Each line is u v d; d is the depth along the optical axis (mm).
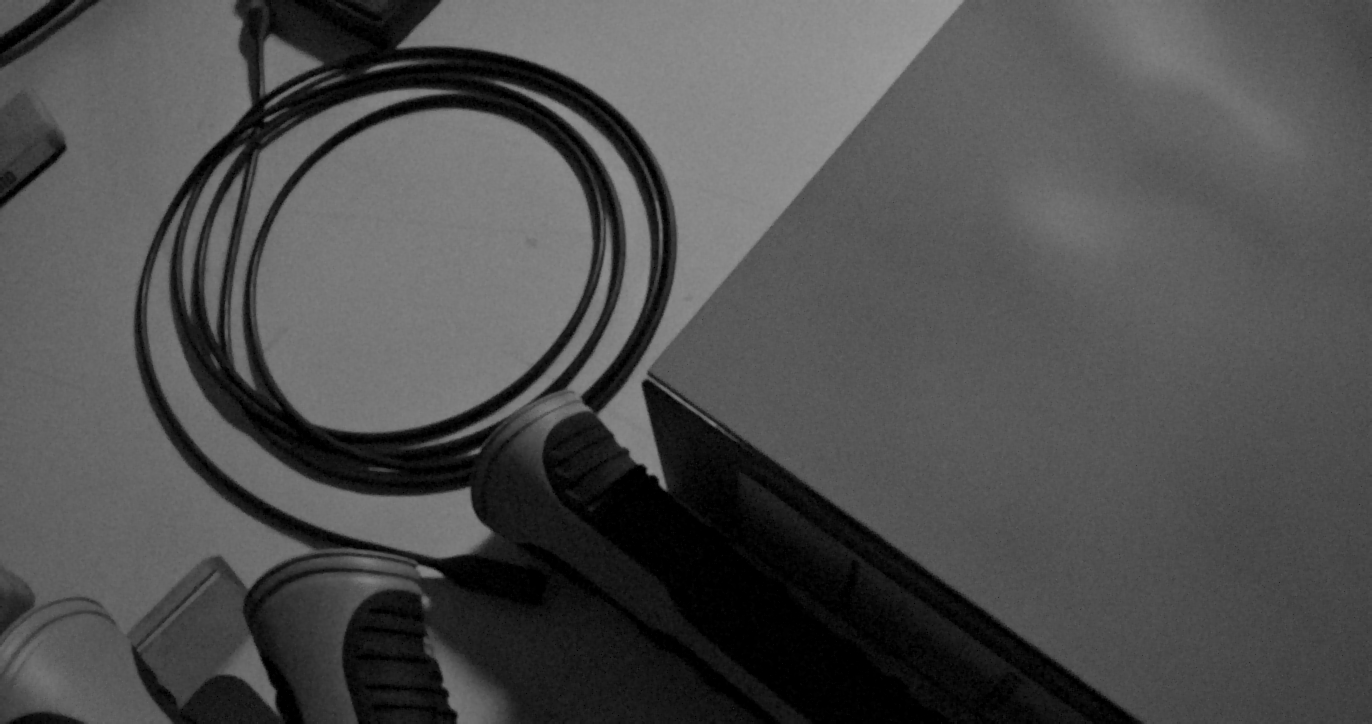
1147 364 276
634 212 397
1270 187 292
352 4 431
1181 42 314
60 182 429
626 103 416
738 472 289
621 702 332
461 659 341
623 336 379
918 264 292
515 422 321
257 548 361
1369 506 255
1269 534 255
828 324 288
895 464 272
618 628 341
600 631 341
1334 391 268
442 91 426
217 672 345
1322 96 303
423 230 402
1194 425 268
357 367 383
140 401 386
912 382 280
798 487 275
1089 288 285
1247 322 277
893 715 275
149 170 426
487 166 410
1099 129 304
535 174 407
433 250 398
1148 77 310
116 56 453
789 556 318
